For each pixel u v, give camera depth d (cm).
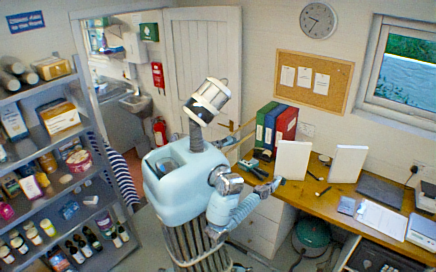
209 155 105.1
